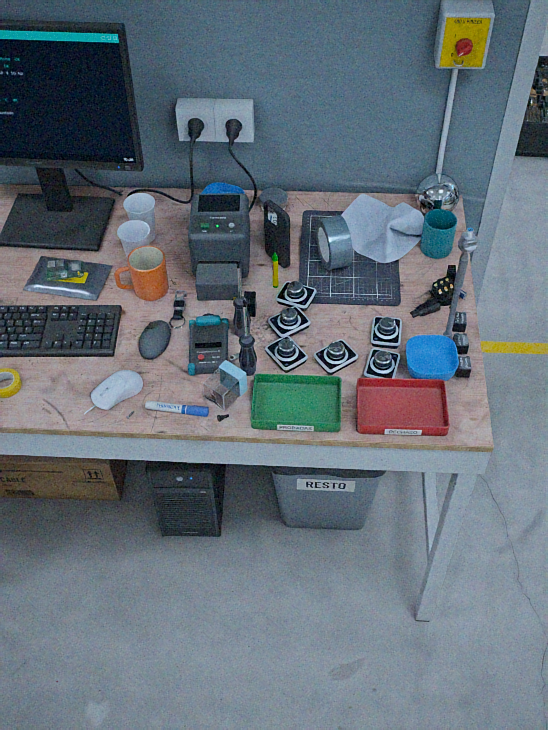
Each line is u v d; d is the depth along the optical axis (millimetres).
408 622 2225
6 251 1920
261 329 1754
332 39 1742
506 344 2825
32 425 1610
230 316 1779
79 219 1964
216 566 2337
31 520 2440
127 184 2071
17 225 1955
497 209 2057
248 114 1846
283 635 2209
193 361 1668
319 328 1752
